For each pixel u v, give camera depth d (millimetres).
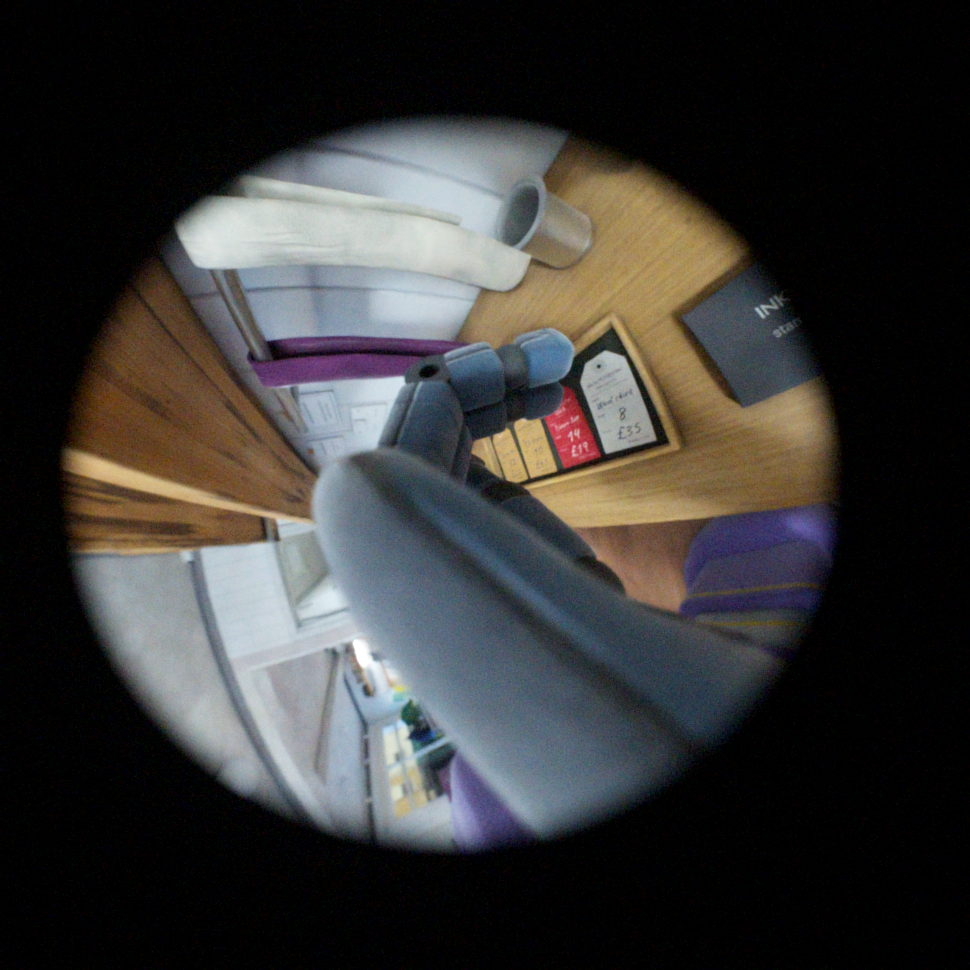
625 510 186
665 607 836
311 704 2520
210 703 1093
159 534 347
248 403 315
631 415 159
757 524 435
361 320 283
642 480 167
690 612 434
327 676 3538
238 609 1587
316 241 88
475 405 69
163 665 897
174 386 146
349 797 1982
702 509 129
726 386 102
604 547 1106
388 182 132
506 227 146
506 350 60
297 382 196
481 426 80
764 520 421
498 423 80
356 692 4324
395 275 231
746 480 102
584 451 207
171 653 994
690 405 123
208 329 202
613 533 1045
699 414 120
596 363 172
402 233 98
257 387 331
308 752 1852
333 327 278
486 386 63
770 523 406
